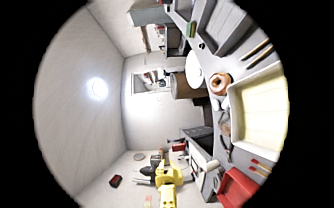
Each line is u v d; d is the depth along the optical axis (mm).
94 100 920
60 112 307
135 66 1937
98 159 710
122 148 1504
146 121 1740
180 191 437
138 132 1722
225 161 154
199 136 1007
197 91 1094
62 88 327
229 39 71
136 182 612
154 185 575
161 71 3384
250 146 66
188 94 1140
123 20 704
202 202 217
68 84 409
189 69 745
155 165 659
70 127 421
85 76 688
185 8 218
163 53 1799
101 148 870
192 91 1093
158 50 1960
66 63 304
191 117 1683
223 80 158
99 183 409
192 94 1145
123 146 1574
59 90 288
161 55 1928
